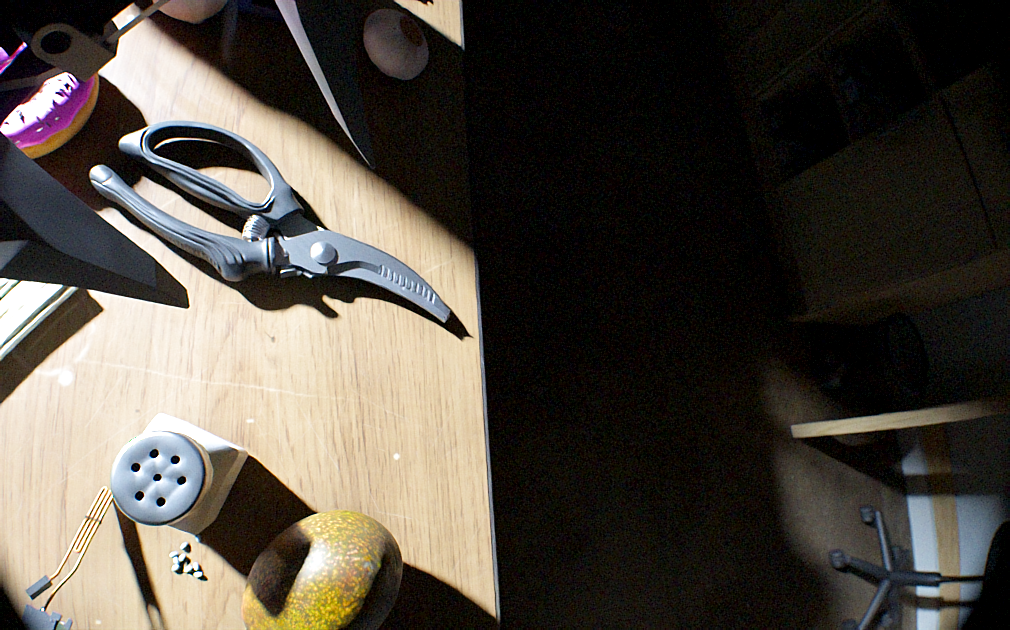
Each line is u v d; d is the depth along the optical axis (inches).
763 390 58.90
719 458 53.46
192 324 11.69
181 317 11.63
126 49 12.72
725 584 49.42
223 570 10.52
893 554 59.96
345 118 5.83
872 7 51.54
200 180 12.01
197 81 13.31
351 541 9.36
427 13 17.18
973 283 51.54
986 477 55.32
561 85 59.74
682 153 64.95
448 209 15.30
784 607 51.62
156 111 12.64
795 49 61.59
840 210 56.27
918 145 47.31
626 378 51.55
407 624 11.68
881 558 55.82
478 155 52.09
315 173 13.96
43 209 4.97
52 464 9.70
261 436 11.63
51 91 10.41
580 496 45.93
